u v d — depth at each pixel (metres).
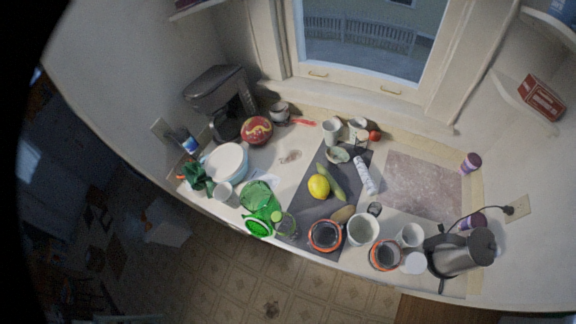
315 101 0.769
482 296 0.446
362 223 0.567
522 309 0.275
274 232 0.605
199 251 1.307
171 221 1.099
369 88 0.693
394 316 1.210
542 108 0.300
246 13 0.433
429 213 0.679
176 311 0.991
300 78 0.729
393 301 1.270
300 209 0.650
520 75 0.371
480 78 0.454
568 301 0.160
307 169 0.734
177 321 0.946
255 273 1.294
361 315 1.207
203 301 1.102
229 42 0.578
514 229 0.423
